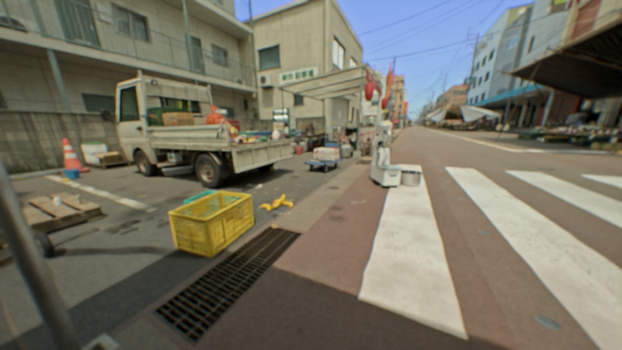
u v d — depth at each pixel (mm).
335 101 11363
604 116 8245
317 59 9807
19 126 4257
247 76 12028
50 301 611
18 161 4291
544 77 8536
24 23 5078
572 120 10890
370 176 3212
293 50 10274
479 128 21641
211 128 2610
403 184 2858
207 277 1232
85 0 6226
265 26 10684
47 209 1969
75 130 4982
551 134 8434
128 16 7090
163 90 3566
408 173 3066
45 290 600
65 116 4809
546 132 8520
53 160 4715
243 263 1315
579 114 10626
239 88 10515
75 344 673
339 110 12175
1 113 4055
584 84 7558
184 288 1118
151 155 3536
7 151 4161
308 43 9825
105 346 650
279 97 11338
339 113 12223
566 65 7034
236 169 2577
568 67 7081
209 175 2971
